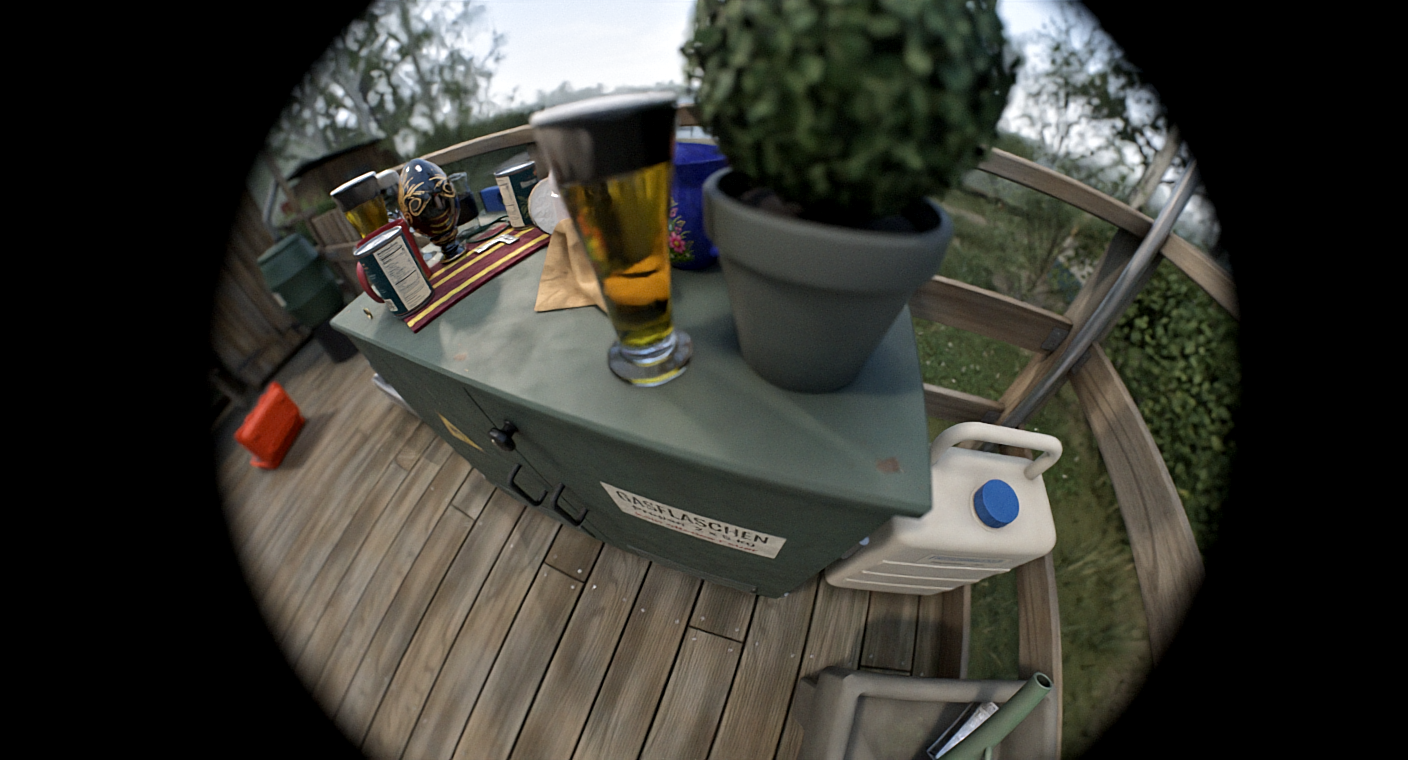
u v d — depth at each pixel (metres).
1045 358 0.523
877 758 0.303
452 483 0.922
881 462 0.198
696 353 0.265
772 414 0.225
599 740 0.491
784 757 0.475
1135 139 3.543
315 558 0.642
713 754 0.485
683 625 0.697
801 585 0.761
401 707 0.436
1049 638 0.323
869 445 0.206
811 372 0.212
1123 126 3.564
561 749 0.464
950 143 0.089
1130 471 0.285
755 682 0.602
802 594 0.745
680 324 0.289
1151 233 0.238
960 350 2.046
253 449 0.694
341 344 1.320
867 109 0.081
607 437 0.223
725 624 0.700
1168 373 0.954
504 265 0.381
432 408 0.438
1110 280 0.348
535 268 0.375
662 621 0.702
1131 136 3.608
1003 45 0.063
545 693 0.552
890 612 0.691
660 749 0.489
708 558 0.499
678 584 0.768
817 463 0.199
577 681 0.584
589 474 0.343
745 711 0.555
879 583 0.619
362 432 1.067
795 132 0.104
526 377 0.249
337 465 0.911
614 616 0.704
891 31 0.060
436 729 0.426
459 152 0.515
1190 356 0.804
